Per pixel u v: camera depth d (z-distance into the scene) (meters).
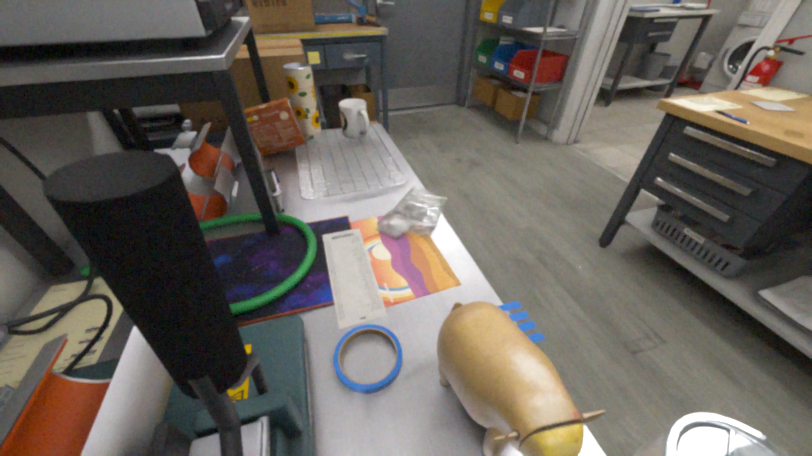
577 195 2.185
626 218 1.654
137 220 0.096
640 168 1.471
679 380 1.194
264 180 0.567
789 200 1.041
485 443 0.322
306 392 0.368
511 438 0.260
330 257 0.585
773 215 1.079
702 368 1.230
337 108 2.619
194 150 0.749
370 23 2.369
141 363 0.271
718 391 1.162
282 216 0.661
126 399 0.247
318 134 0.964
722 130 1.129
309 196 0.753
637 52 3.887
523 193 2.209
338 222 0.668
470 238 1.838
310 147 0.929
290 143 0.915
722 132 1.154
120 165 0.104
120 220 0.093
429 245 0.615
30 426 0.259
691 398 1.144
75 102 0.422
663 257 1.708
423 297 0.517
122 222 0.094
